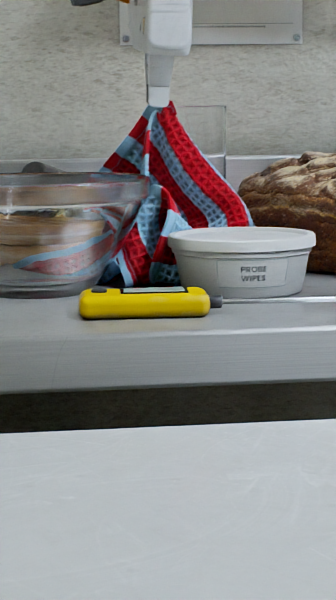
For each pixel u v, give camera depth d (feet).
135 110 5.361
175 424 5.563
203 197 4.024
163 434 2.723
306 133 5.462
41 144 5.333
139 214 3.826
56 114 5.324
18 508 2.242
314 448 2.598
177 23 3.651
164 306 3.296
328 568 1.937
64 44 5.290
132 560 1.982
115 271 3.870
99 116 5.347
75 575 1.923
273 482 2.373
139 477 2.416
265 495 2.296
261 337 3.162
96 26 5.296
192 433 2.728
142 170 4.020
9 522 2.169
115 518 2.182
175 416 5.558
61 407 5.492
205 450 2.595
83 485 2.371
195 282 3.641
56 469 2.476
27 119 5.313
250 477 2.406
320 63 5.429
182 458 2.539
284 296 3.643
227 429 2.757
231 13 5.350
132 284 3.835
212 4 5.336
